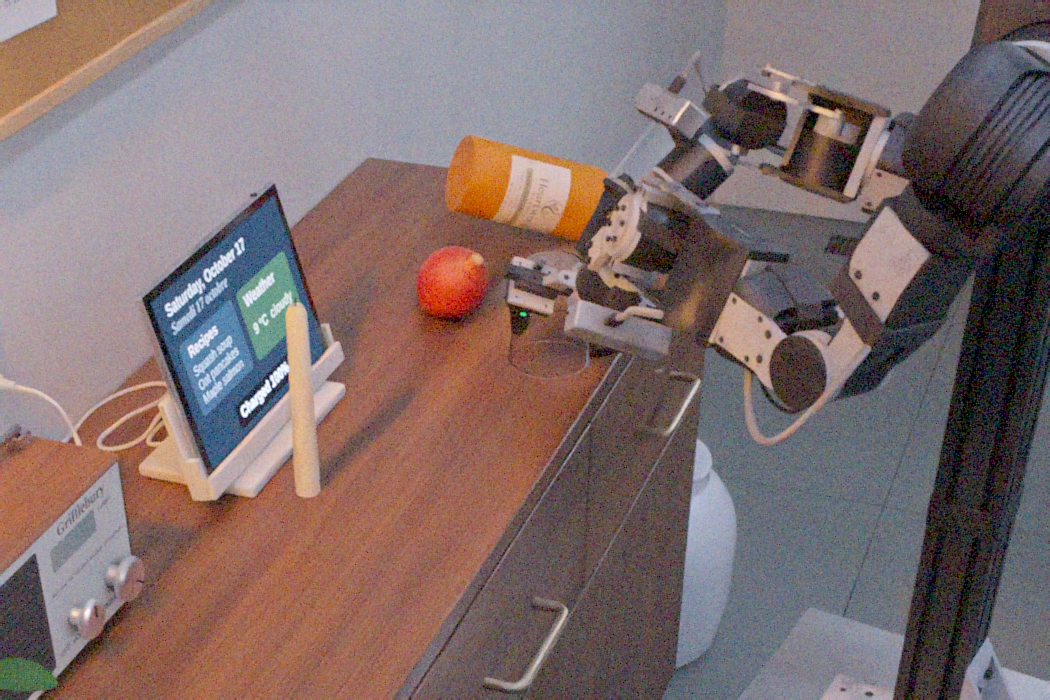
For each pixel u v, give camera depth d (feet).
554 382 5.469
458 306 5.702
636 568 6.564
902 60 11.931
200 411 4.866
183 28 5.459
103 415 5.410
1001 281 4.493
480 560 4.713
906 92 12.044
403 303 5.938
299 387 4.778
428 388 5.468
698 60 5.308
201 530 4.880
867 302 4.180
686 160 5.301
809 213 12.775
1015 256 4.438
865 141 5.179
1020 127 3.747
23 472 4.304
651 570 6.835
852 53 12.036
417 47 7.229
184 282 4.798
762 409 10.622
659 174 5.335
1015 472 4.827
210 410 4.909
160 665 4.400
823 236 12.514
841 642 6.235
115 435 5.311
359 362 5.619
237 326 5.028
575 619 5.838
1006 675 6.054
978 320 4.585
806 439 10.328
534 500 5.039
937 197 4.025
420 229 6.406
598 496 5.750
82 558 4.309
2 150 4.725
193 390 4.836
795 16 12.045
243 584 4.666
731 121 5.277
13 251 4.878
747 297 4.478
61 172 5.011
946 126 3.783
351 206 6.592
